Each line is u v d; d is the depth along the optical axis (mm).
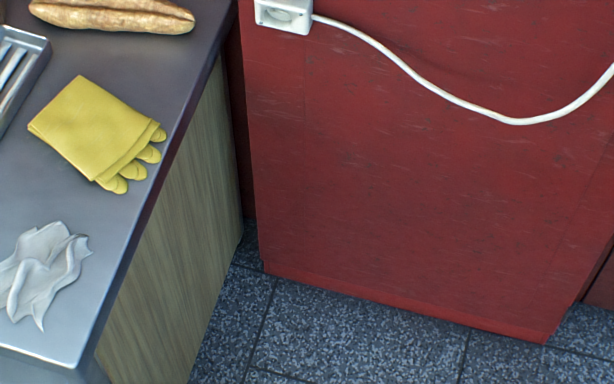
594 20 1104
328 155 1519
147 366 1489
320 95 1391
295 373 1903
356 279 1869
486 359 1919
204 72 1356
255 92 1434
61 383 1435
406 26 1212
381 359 1919
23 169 1258
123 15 1346
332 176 1569
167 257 1455
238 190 1877
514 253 1610
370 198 1593
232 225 1857
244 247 2046
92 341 1156
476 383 1892
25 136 1284
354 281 1879
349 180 1564
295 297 1988
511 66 1217
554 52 1171
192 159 1459
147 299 1401
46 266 1163
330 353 1925
